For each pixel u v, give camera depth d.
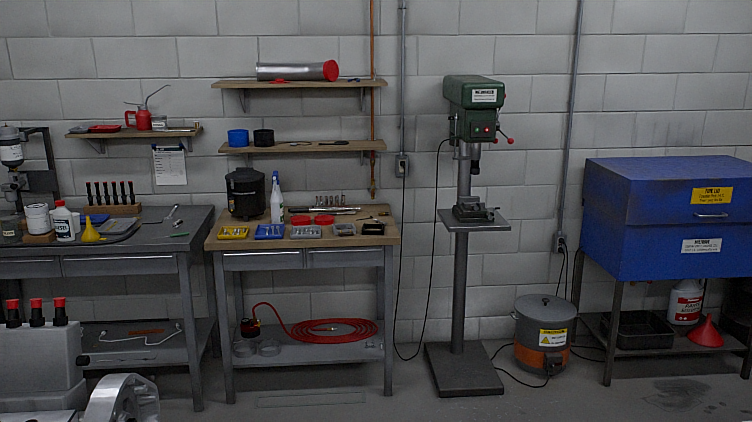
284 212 3.047
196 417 2.801
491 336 3.501
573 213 3.308
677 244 2.818
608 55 3.057
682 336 3.161
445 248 3.308
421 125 3.090
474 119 2.620
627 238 2.789
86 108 2.932
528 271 3.393
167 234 2.663
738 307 3.267
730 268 2.881
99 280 3.206
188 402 2.915
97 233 2.594
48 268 2.567
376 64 2.979
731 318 3.316
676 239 2.810
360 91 3.011
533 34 3.002
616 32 3.025
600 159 3.122
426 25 2.941
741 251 2.857
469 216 2.751
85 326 3.141
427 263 3.328
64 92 2.901
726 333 3.190
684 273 2.869
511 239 3.325
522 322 3.112
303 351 3.000
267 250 2.663
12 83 2.869
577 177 3.246
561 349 3.088
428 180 3.183
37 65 2.854
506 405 2.881
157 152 3.019
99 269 2.587
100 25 2.823
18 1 2.763
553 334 3.032
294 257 2.695
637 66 3.087
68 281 3.193
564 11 2.974
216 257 2.665
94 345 2.946
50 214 2.696
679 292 3.229
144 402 1.240
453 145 3.003
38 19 2.793
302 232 2.695
